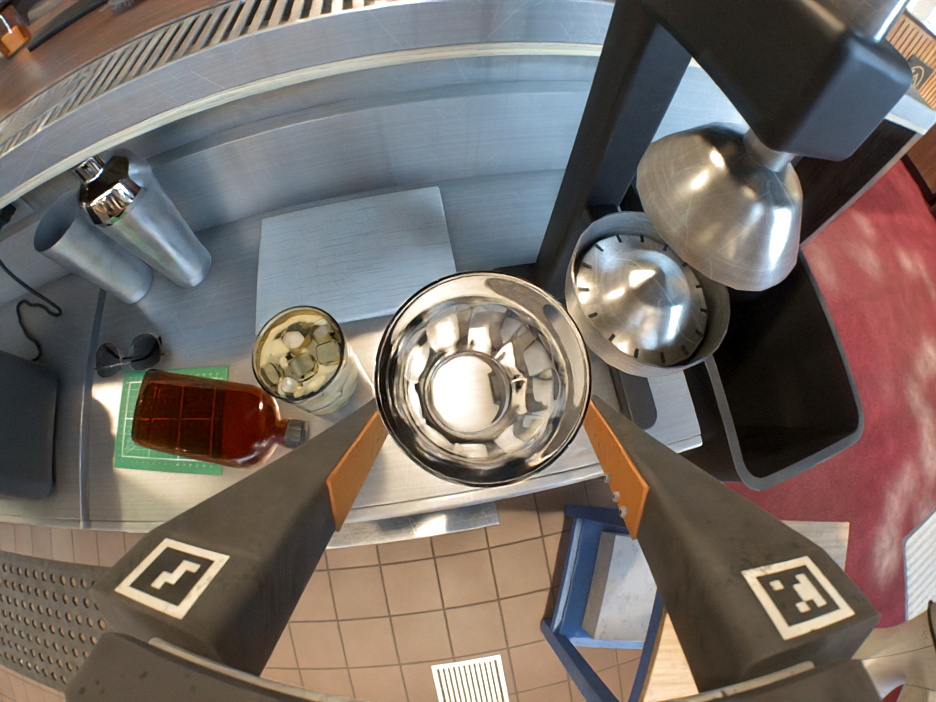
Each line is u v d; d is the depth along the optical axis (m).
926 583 0.861
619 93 0.192
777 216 0.125
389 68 0.386
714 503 0.081
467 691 0.904
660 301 0.226
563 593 0.894
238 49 0.212
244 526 0.076
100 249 0.371
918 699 0.109
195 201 0.463
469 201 0.528
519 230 0.512
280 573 0.072
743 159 0.125
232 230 0.515
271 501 0.087
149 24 0.238
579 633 0.843
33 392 0.368
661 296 0.225
